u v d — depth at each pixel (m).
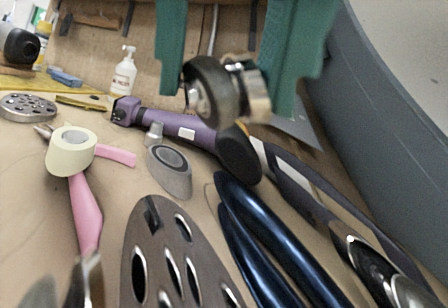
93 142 0.174
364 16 0.267
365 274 0.191
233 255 0.162
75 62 0.798
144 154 0.226
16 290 0.118
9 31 0.456
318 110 0.364
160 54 0.092
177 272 0.126
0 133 0.201
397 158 0.272
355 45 0.279
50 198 0.147
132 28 0.729
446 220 0.259
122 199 0.158
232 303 0.133
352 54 0.284
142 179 0.182
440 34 0.219
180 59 0.091
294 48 0.066
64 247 0.129
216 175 0.191
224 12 0.574
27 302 0.082
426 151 0.247
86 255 0.093
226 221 0.177
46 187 0.153
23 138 0.199
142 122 0.310
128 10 0.763
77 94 0.493
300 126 0.350
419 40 0.229
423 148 0.248
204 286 0.128
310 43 0.065
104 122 0.321
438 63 0.222
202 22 0.603
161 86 0.096
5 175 0.159
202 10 0.618
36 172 0.163
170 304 0.117
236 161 0.232
